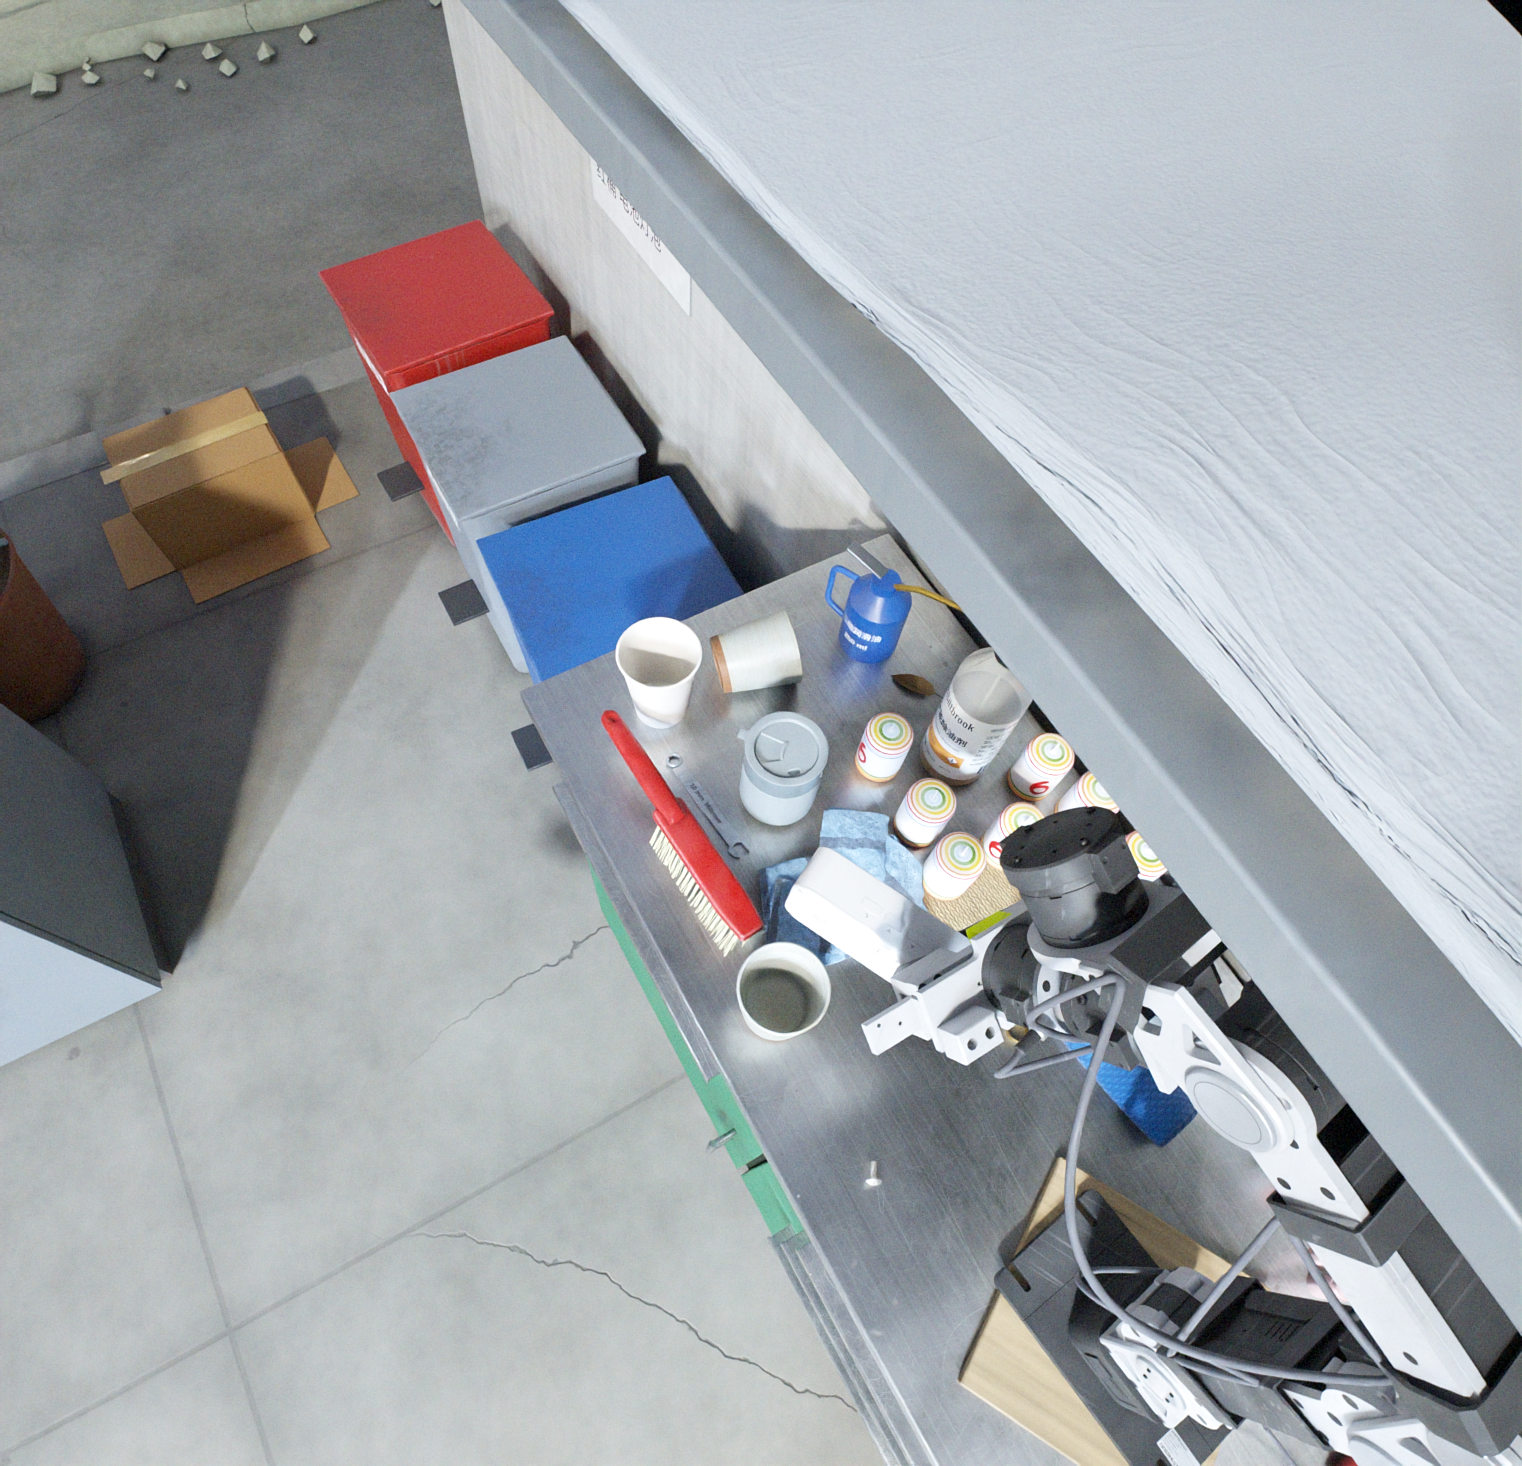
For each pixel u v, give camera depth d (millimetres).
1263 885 170
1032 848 450
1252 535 178
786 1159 829
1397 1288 348
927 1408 747
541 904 1851
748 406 1391
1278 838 174
